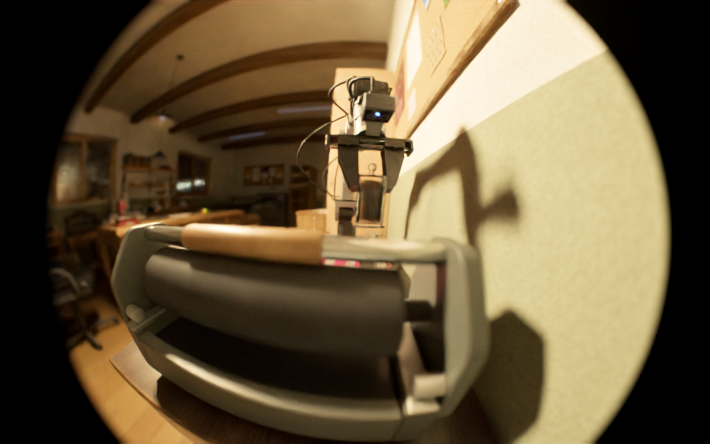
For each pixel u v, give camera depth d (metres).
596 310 0.055
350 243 0.141
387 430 0.101
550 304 0.103
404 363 0.143
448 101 0.303
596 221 0.063
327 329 0.118
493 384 0.144
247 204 4.443
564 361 0.069
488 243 0.212
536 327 0.113
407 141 0.266
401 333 0.118
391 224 1.030
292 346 0.125
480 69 0.175
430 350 0.143
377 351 0.121
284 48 1.183
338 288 0.131
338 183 1.124
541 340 0.102
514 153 0.154
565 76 0.056
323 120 3.061
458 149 0.290
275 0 0.589
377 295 0.128
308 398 0.110
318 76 1.786
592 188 0.065
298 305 0.122
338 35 1.095
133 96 0.893
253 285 0.128
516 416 0.090
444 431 0.121
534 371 0.096
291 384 0.130
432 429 0.127
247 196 4.989
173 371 0.103
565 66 0.051
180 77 1.095
